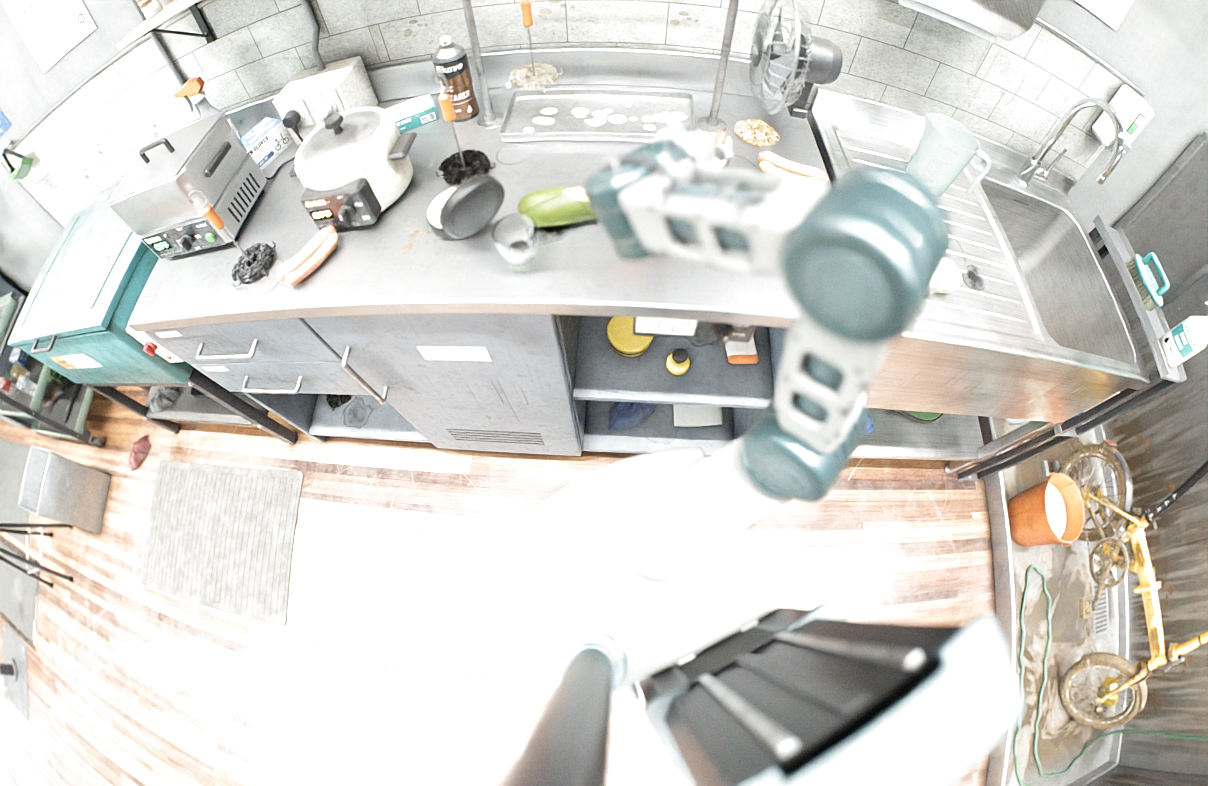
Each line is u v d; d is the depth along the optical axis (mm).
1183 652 641
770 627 514
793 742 217
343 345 794
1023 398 820
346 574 1353
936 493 1461
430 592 1345
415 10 661
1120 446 1352
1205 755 474
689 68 800
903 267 217
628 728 1213
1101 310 770
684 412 1428
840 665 300
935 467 1495
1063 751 1032
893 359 733
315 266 660
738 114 821
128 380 933
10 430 1488
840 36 680
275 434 1398
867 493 1464
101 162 763
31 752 788
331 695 1208
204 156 551
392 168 659
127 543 1327
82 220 790
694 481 569
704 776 249
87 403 1354
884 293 236
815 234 242
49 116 503
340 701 1203
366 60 755
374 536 1400
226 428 1523
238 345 785
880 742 204
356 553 1378
